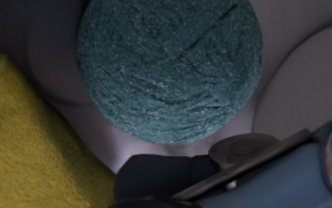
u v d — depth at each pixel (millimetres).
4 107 238
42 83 292
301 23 370
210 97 247
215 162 151
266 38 360
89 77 258
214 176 97
